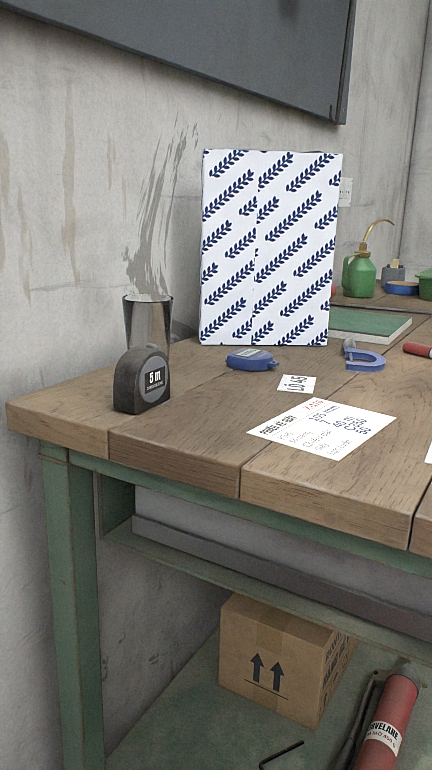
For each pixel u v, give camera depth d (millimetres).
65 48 690
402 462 551
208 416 651
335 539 541
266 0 1024
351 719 1059
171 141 899
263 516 575
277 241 914
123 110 794
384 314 1183
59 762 936
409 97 2011
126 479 657
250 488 534
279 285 935
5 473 728
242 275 925
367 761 920
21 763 855
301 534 558
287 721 1051
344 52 1281
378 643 597
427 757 991
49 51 671
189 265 1005
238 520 668
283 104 1176
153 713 1059
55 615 787
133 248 866
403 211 2222
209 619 1343
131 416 644
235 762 972
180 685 1121
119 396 647
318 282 939
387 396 735
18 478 748
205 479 558
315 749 1000
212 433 605
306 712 1031
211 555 694
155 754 982
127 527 789
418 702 1099
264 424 631
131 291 880
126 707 1088
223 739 1013
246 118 1083
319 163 884
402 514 466
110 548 952
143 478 643
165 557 727
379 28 1623
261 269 925
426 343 1014
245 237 907
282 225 907
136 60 799
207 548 695
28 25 640
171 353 902
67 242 749
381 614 599
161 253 928
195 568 707
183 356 887
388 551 517
